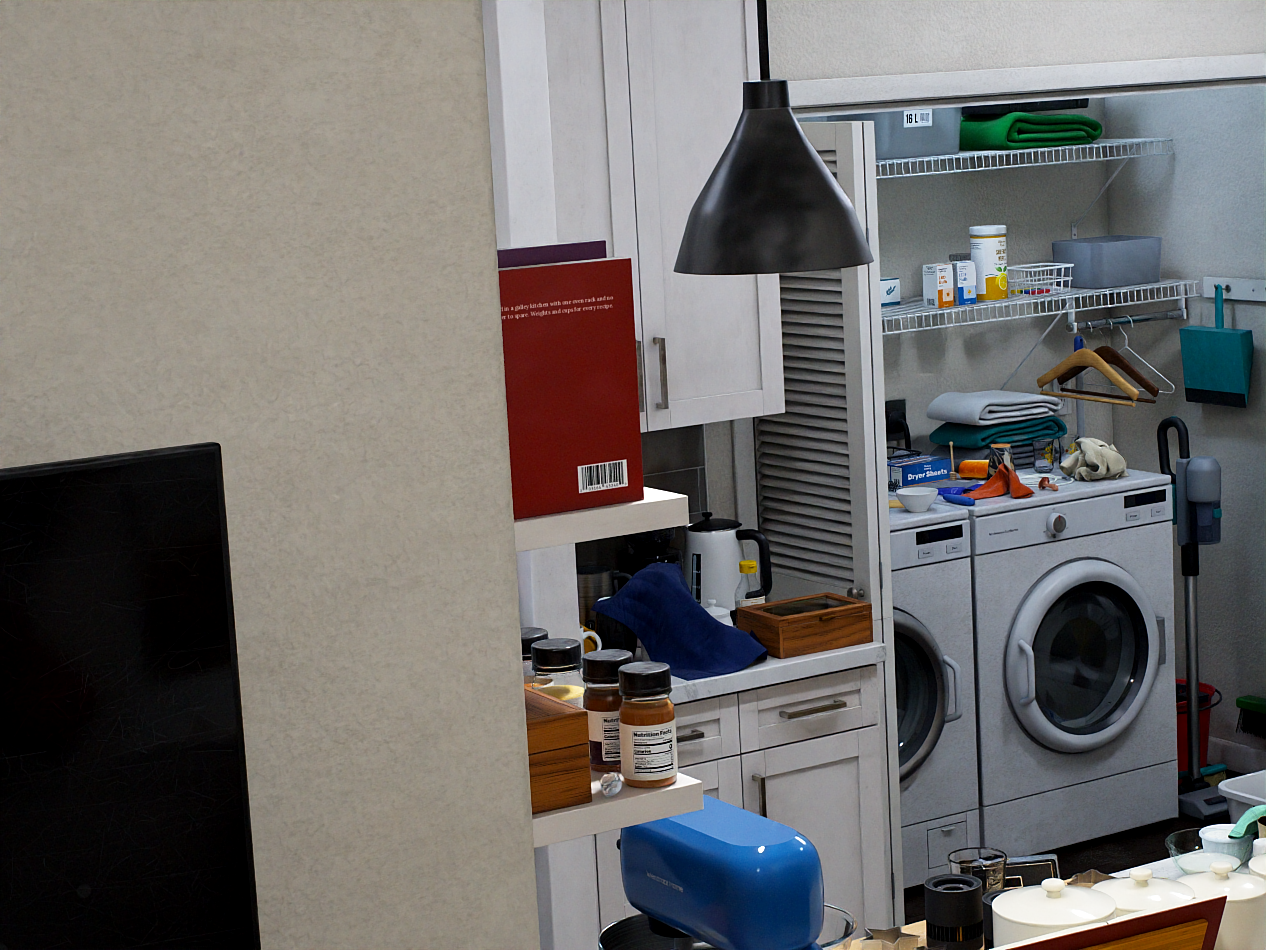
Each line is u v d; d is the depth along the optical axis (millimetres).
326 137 2259
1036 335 7707
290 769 2306
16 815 2030
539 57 4798
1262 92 7197
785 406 5923
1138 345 7760
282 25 2226
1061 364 7471
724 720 5278
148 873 2093
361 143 2277
